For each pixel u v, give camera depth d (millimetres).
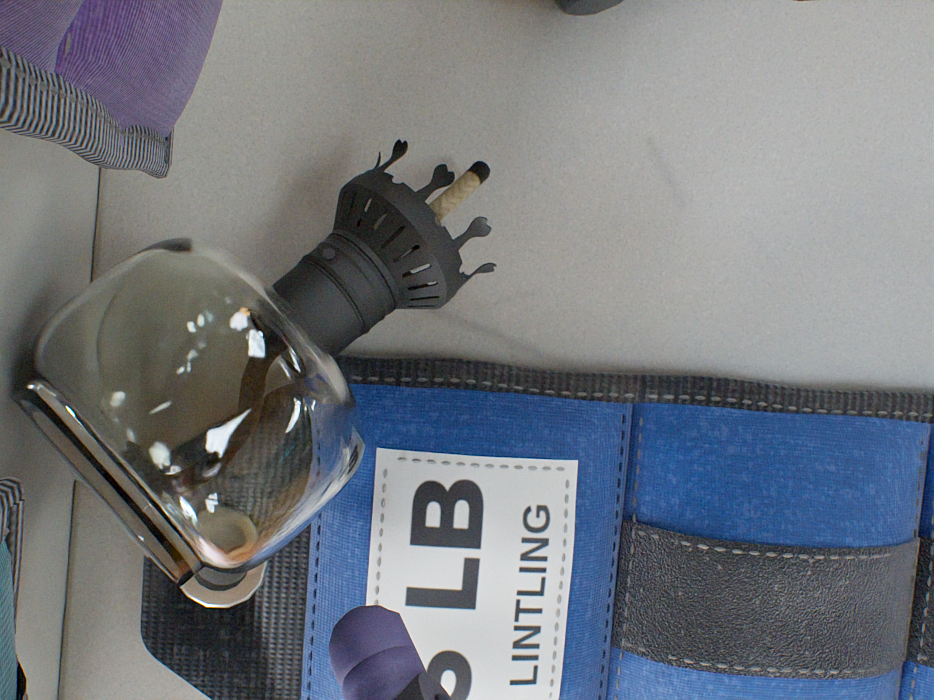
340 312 256
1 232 224
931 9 307
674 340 311
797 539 286
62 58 135
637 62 302
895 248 313
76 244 281
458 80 299
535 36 299
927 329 316
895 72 308
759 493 289
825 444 296
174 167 295
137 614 307
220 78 294
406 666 141
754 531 286
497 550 281
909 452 302
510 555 282
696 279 310
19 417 248
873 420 304
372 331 304
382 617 145
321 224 300
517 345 307
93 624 306
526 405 293
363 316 260
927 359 317
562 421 291
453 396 292
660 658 294
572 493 287
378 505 281
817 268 312
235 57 293
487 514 281
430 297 270
